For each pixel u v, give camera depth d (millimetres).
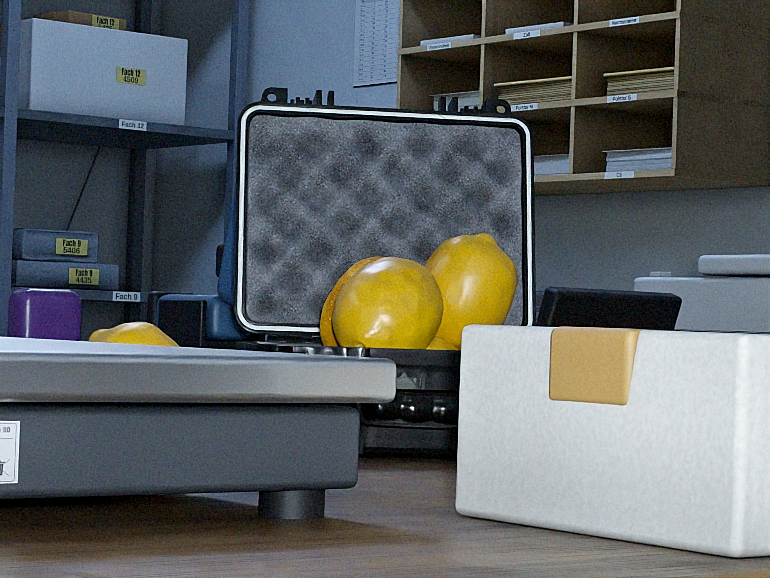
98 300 4402
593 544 741
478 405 826
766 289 1709
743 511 708
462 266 1280
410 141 1384
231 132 4595
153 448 745
